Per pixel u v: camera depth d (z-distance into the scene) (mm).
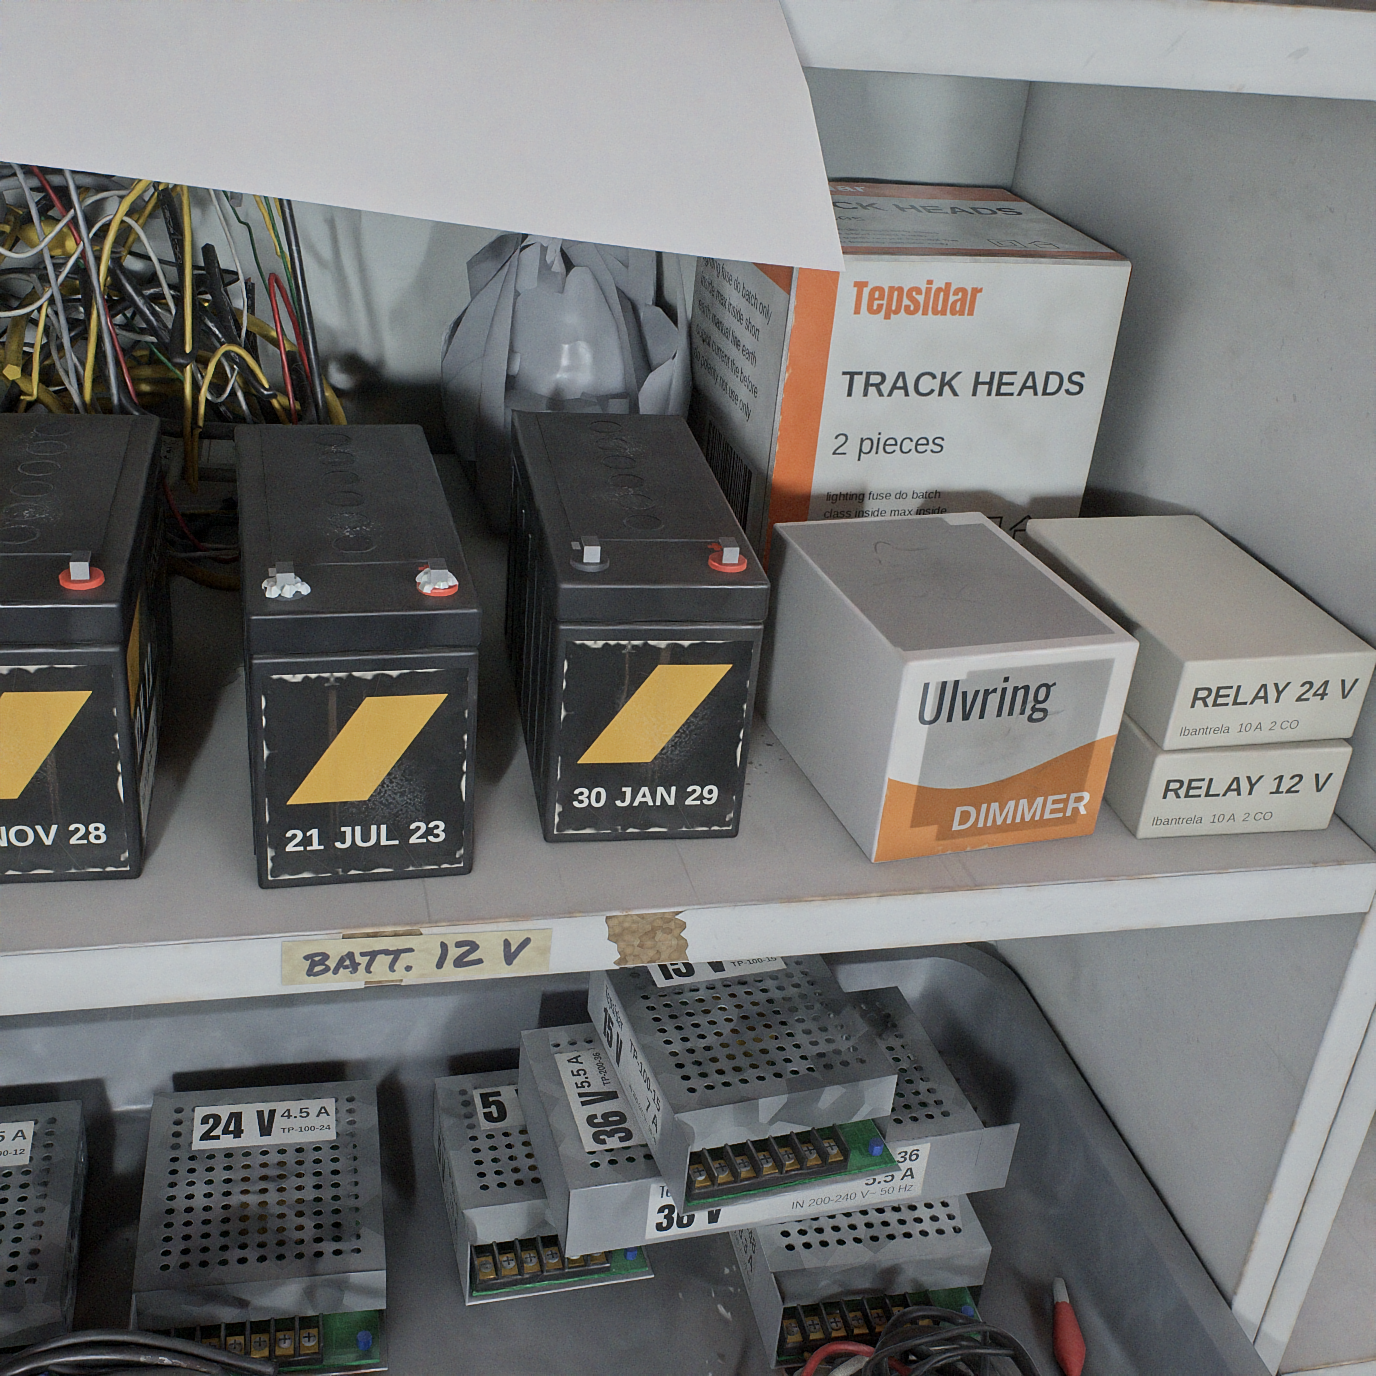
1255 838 583
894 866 548
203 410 637
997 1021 840
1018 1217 775
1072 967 809
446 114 332
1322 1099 633
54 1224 673
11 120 299
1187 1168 713
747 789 582
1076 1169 759
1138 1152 753
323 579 484
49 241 599
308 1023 791
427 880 519
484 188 328
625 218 338
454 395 766
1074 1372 691
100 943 478
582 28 354
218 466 728
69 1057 767
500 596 701
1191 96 681
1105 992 778
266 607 465
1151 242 715
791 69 366
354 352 809
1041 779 554
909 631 532
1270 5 421
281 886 507
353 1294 671
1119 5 412
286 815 495
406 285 800
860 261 655
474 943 505
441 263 798
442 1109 750
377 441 583
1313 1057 623
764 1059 684
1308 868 571
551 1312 704
